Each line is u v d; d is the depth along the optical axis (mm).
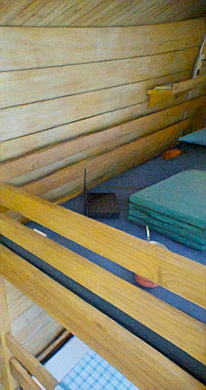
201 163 1606
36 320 1615
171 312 553
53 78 1131
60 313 860
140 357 659
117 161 1670
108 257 612
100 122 1435
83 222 632
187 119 2029
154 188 1096
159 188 1093
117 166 1688
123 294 621
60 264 761
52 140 1238
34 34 1010
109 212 1106
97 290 684
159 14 1358
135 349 661
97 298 777
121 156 1577
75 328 826
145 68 1556
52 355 1684
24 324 1543
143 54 1501
